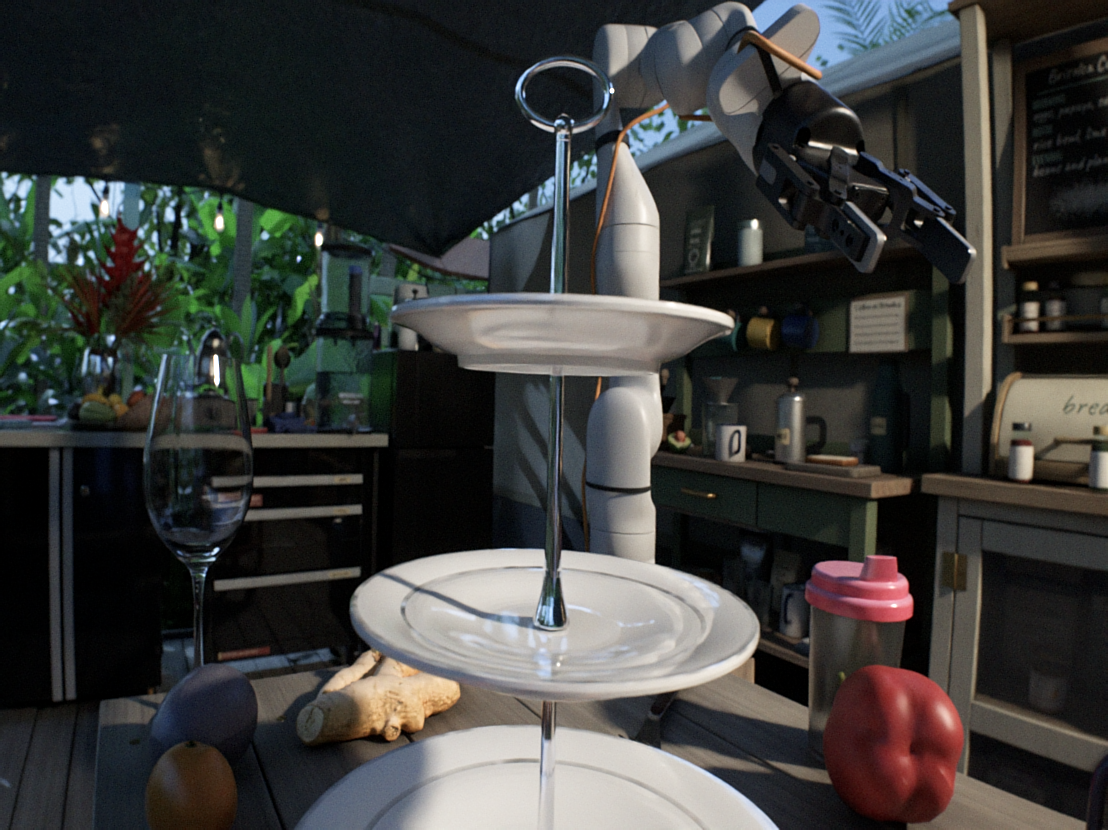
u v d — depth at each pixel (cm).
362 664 54.4
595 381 311.7
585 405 318.4
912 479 152.9
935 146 176.8
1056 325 138.6
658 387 94.0
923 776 35.4
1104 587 108.4
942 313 167.7
